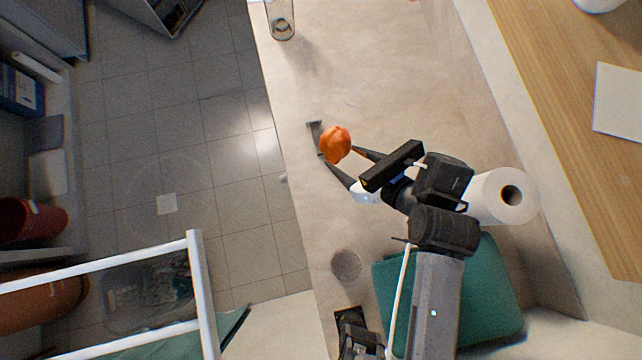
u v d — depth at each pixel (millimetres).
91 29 1867
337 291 682
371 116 787
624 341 479
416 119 787
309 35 842
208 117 1741
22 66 1614
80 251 1488
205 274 309
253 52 1848
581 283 565
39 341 1441
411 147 402
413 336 286
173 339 517
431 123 785
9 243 1288
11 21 1422
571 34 339
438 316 282
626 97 321
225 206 1620
